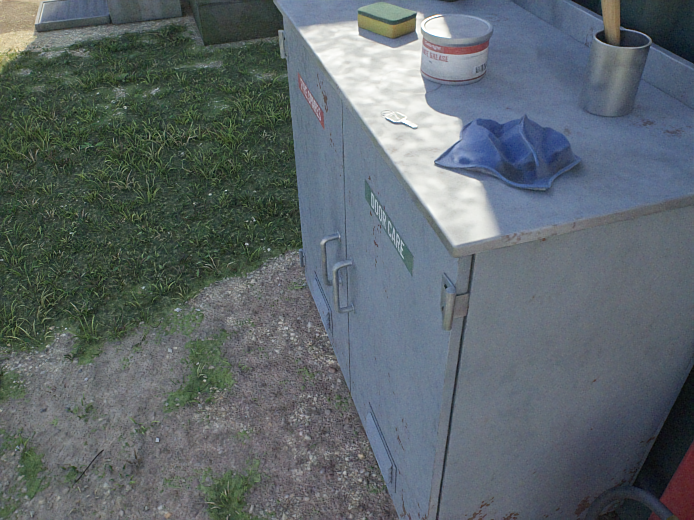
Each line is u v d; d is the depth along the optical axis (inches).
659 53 34.87
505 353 31.16
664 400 39.67
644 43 32.03
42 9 159.17
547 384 34.18
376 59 39.88
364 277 43.04
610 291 30.62
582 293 30.03
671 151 30.09
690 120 32.50
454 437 34.65
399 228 33.09
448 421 33.66
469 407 33.22
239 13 139.36
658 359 36.20
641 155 29.86
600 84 32.22
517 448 37.66
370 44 41.94
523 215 26.28
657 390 38.54
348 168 41.05
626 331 33.30
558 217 26.11
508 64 38.76
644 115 33.05
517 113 33.57
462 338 29.60
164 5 154.63
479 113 33.68
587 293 30.15
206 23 138.53
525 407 34.98
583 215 26.18
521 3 46.97
